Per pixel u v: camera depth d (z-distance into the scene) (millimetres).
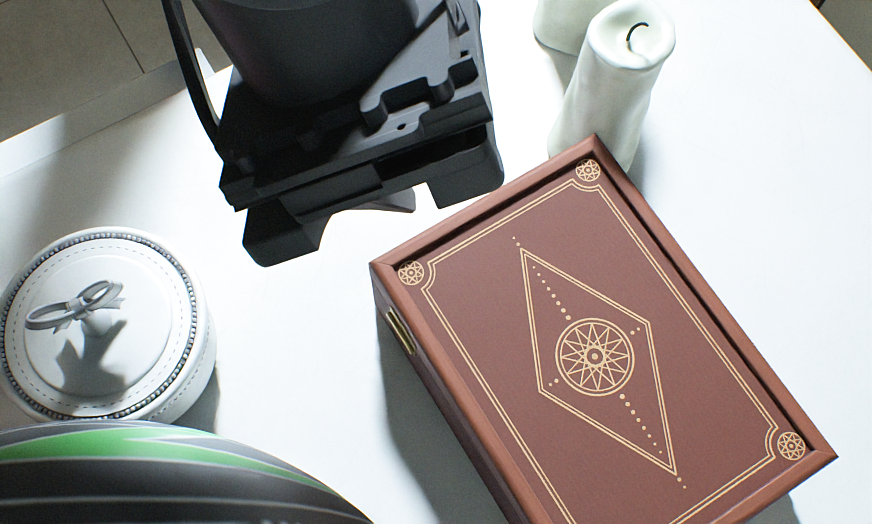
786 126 563
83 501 257
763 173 551
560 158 472
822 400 503
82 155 546
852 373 509
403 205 353
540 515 409
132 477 272
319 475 483
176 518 262
